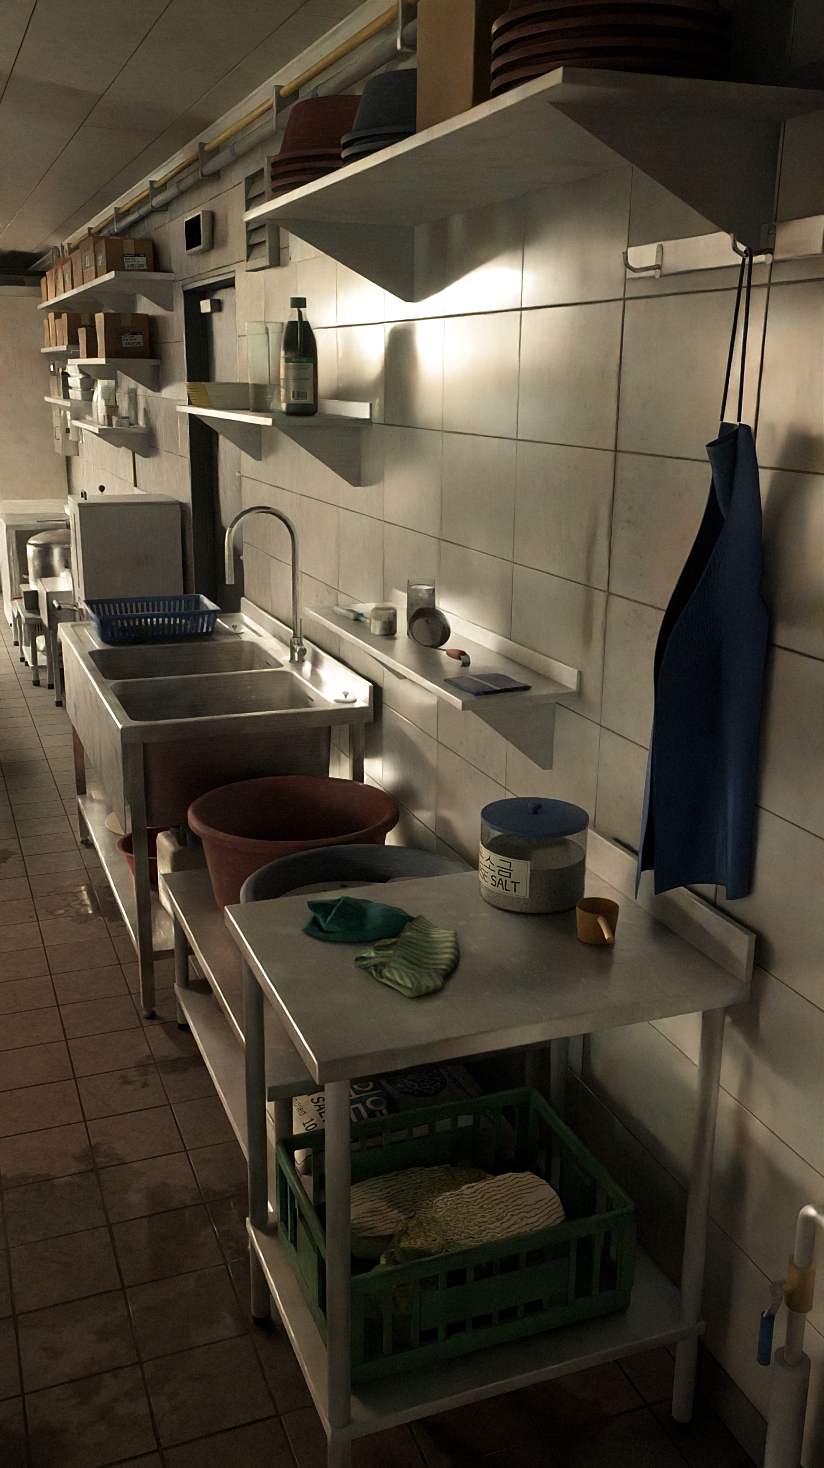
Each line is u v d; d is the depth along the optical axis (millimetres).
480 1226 2076
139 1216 2711
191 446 5698
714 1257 2176
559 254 2358
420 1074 2821
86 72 3840
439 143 1923
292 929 2106
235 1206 2745
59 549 7138
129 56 3636
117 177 5907
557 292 2378
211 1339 2373
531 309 2484
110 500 5845
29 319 9828
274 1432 2170
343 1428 1905
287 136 2683
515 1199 2142
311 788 3385
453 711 3049
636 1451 2141
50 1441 2151
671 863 2019
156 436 6437
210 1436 2163
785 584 1825
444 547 3007
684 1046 2200
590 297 2267
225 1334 2386
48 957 3895
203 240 4876
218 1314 2435
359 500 3558
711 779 1974
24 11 3206
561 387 2396
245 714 3411
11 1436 2161
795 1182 1939
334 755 4018
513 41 1708
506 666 2634
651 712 2199
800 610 1799
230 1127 3029
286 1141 2267
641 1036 2339
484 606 2821
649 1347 2092
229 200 4606
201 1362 2319
